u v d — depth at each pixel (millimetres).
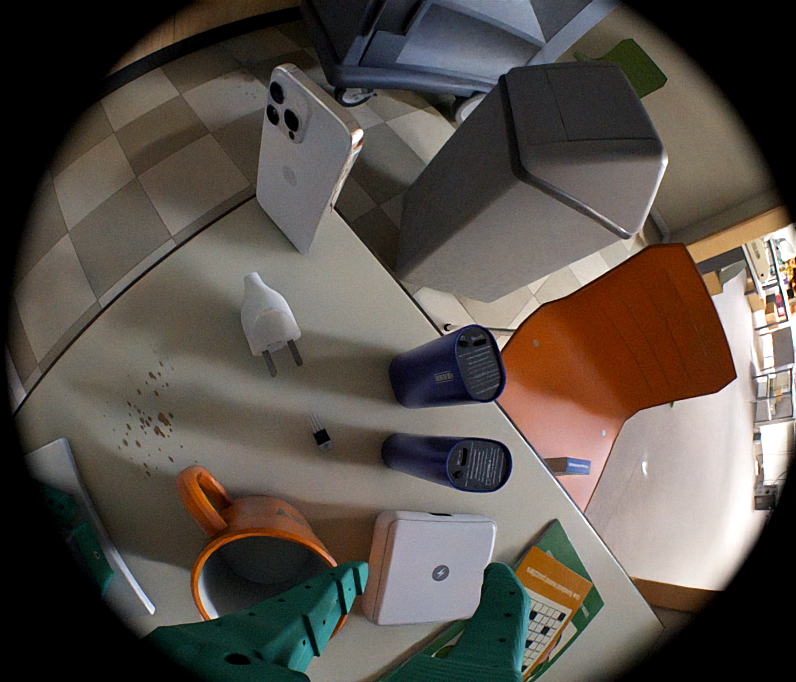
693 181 1685
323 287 276
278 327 223
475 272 1027
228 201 971
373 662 220
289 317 233
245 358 242
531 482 319
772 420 2558
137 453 194
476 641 53
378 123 1259
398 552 226
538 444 683
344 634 220
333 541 239
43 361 631
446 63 998
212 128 981
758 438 2711
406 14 712
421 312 307
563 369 753
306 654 59
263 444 235
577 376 765
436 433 290
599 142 506
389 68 959
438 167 952
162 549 183
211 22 846
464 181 786
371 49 843
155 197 869
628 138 484
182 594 179
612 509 1373
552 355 745
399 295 301
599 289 647
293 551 219
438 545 238
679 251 485
